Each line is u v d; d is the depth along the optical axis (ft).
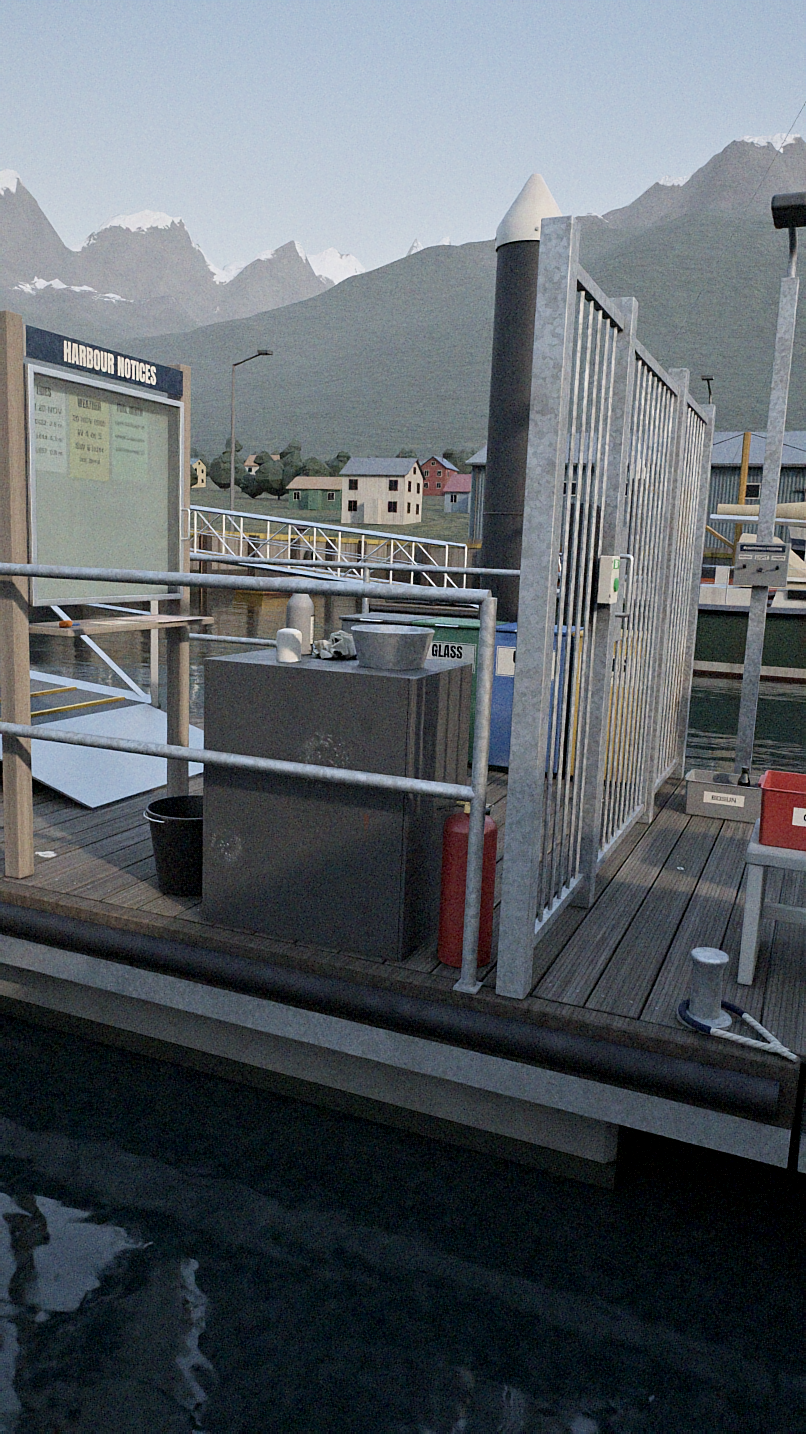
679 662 17.087
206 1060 10.778
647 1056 8.246
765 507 16.686
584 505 9.647
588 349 9.085
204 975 9.889
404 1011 9.037
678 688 17.159
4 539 10.787
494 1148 9.509
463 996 8.929
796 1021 8.616
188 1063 10.885
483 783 8.657
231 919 10.250
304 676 9.519
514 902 8.715
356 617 18.485
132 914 10.460
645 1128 8.419
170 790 14.137
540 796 8.642
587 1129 9.115
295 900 9.903
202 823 10.815
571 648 17.363
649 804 14.780
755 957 9.440
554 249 7.834
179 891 11.025
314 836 9.714
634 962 9.737
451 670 9.965
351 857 9.579
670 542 14.157
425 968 9.403
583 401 9.160
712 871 12.689
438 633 17.908
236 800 10.026
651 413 12.344
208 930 10.112
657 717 14.561
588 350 9.086
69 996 11.484
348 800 9.508
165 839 10.889
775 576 16.585
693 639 17.507
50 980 11.571
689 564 16.813
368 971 9.306
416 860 9.600
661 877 12.368
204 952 9.964
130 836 13.181
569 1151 9.217
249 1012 9.926
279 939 9.961
